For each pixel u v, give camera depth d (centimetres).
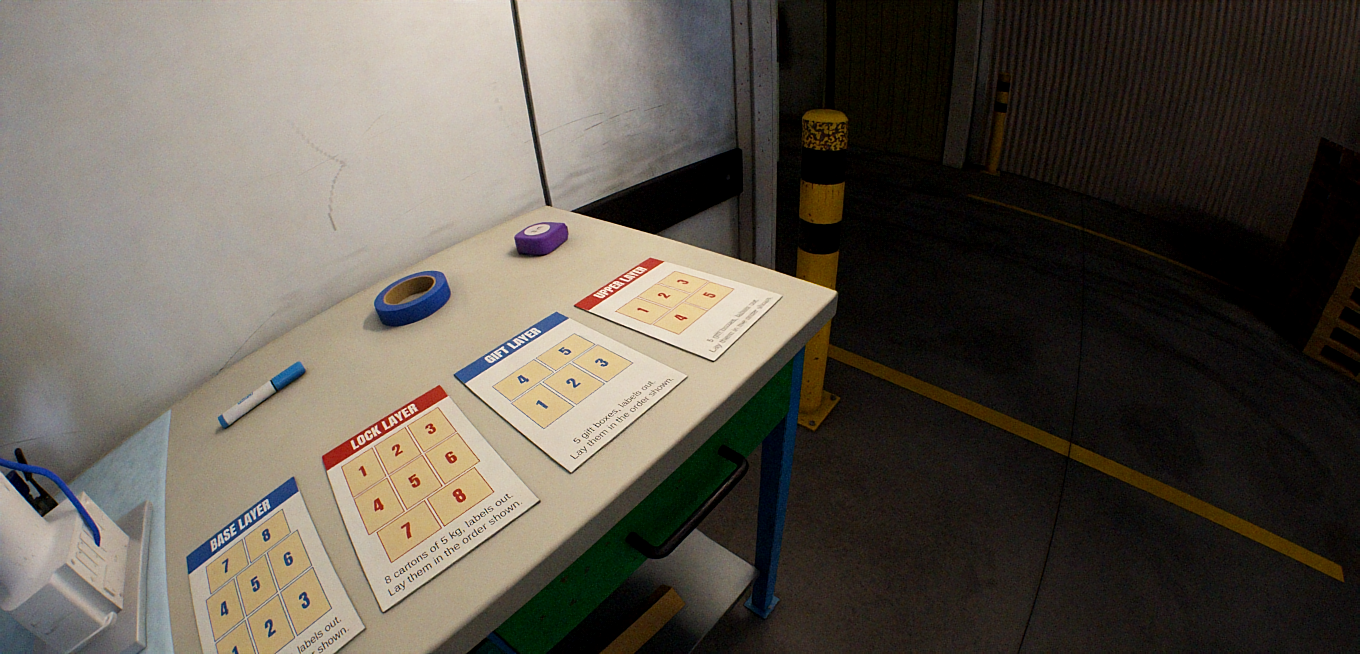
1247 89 204.7
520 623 34.3
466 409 43.8
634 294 59.1
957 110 379.8
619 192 106.3
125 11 25.1
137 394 42.1
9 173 18.7
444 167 74.2
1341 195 120.7
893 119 429.3
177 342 46.4
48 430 29.5
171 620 22.0
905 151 438.8
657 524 46.2
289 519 32.1
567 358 49.2
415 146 68.6
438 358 51.1
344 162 60.2
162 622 21.6
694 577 96.0
